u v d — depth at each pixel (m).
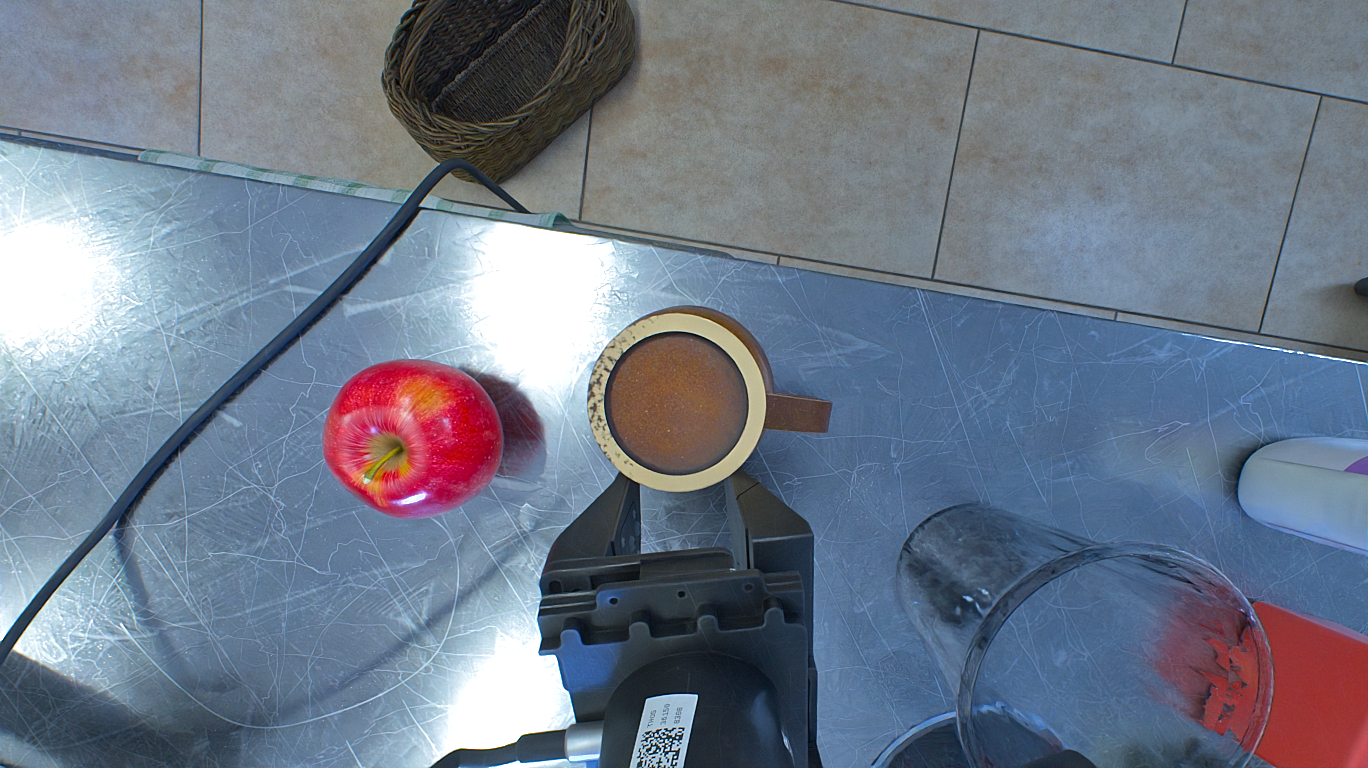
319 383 0.328
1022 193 1.201
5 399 0.322
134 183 0.309
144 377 0.324
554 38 1.116
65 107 1.104
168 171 0.309
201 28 1.097
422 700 0.357
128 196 0.310
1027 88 1.172
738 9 1.129
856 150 1.175
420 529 0.342
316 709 0.355
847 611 0.361
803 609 0.187
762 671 0.189
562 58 0.958
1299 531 0.326
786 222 1.189
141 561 0.338
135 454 0.329
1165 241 1.227
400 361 0.281
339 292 0.318
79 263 0.314
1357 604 0.375
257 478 0.334
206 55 1.101
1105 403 0.349
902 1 1.139
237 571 0.341
